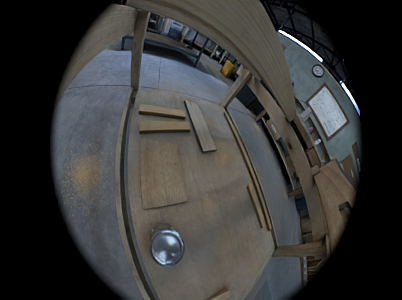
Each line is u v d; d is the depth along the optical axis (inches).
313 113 47.68
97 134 13.02
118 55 26.17
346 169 21.93
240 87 27.15
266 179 40.92
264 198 21.71
